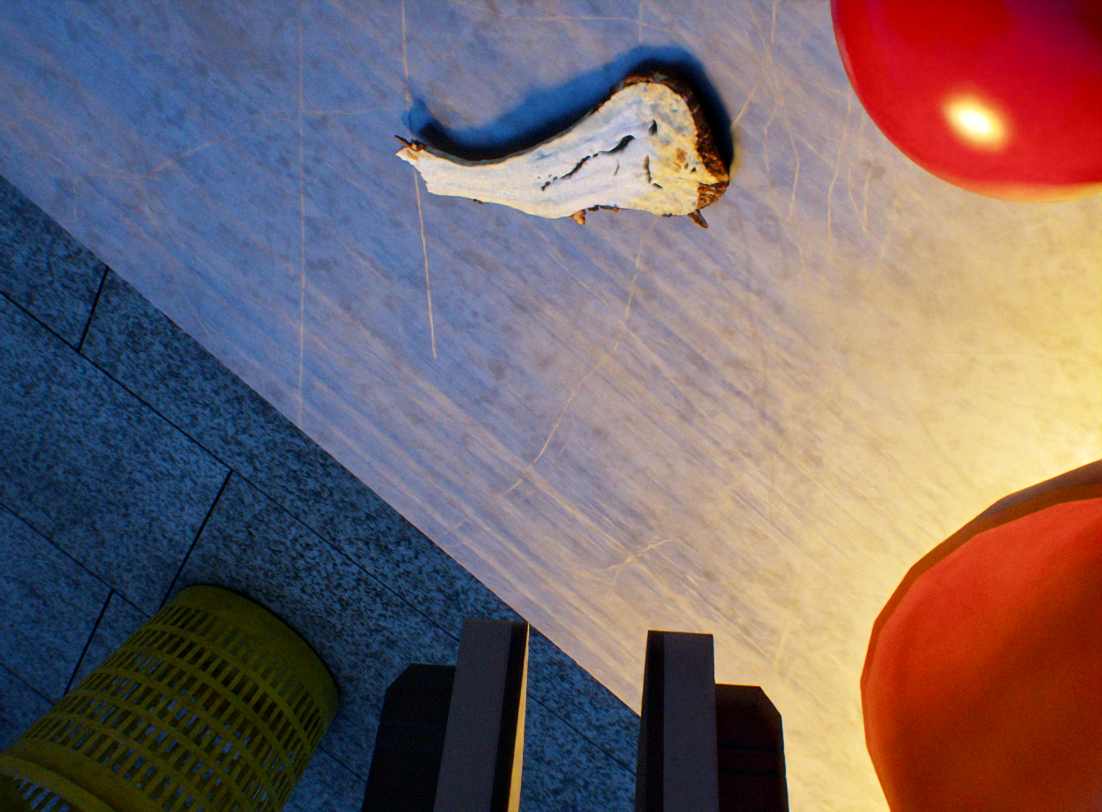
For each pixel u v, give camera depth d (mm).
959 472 390
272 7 400
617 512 453
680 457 429
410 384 460
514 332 429
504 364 438
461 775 197
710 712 208
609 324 413
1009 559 324
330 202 432
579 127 372
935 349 372
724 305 392
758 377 401
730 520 435
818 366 390
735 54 350
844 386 390
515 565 487
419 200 417
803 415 402
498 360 438
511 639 217
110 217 476
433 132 401
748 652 463
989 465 385
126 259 485
